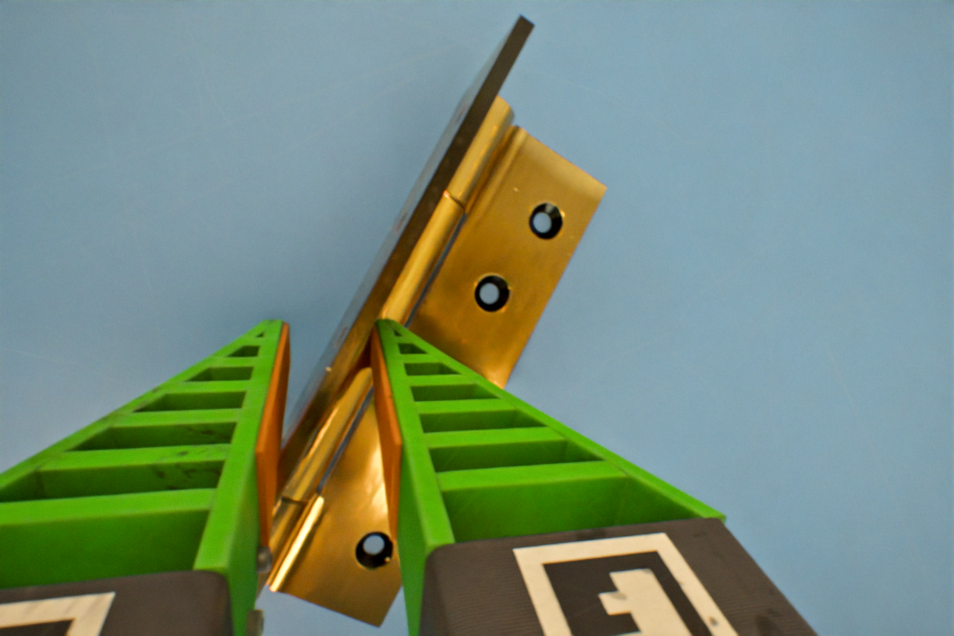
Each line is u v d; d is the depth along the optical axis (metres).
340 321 0.129
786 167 0.167
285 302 0.134
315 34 0.131
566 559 0.059
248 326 0.132
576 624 0.052
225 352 0.102
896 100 0.176
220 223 0.129
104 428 0.076
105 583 0.052
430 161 0.120
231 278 0.130
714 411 0.167
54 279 0.121
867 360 0.181
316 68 0.132
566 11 0.147
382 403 0.099
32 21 0.117
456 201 0.131
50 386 0.123
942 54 0.180
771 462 0.174
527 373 0.151
